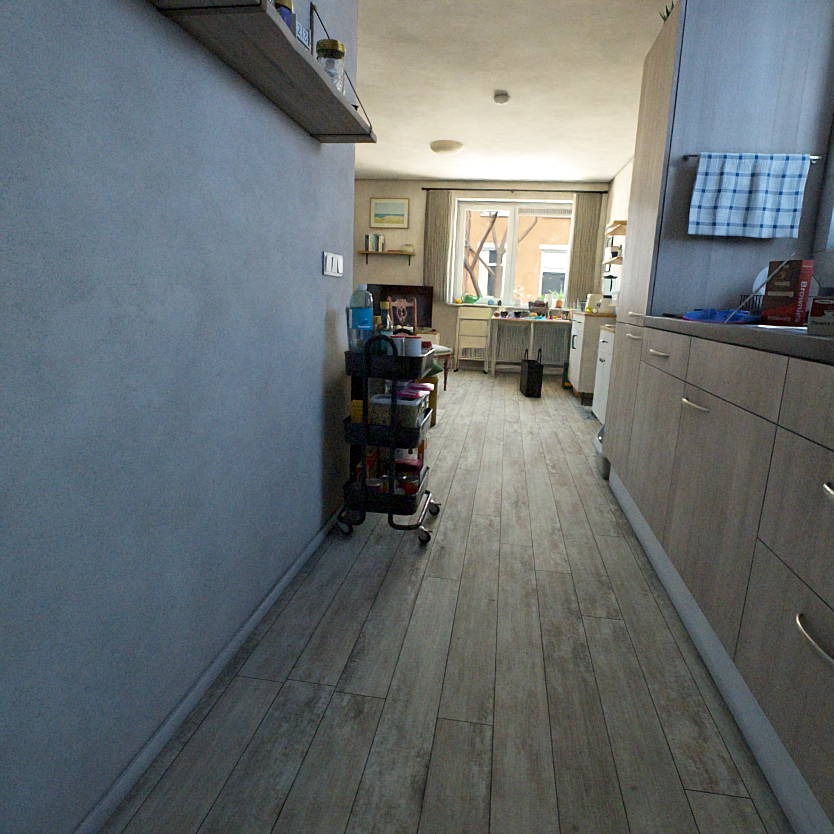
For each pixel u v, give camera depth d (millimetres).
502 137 5068
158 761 1127
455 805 1059
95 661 953
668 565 1886
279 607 1705
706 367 1516
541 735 1242
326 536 2217
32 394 787
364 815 1030
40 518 816
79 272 857
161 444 1104
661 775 1144
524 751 1195
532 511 2571
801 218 2074
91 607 935
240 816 1016
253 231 1431
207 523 1305
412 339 1999
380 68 3617
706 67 2022
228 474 1392
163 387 1097
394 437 2053
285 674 1407
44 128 771
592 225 6819
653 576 1997
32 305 775
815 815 961
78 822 932
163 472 1117
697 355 1594
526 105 4197
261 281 1500
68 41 799
